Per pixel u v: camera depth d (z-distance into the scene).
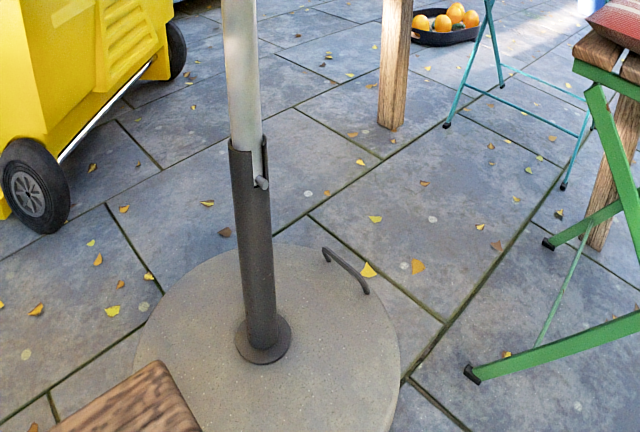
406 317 0.795
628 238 0.960
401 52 1.200
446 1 2.569
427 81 1.598
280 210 1.021
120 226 0.974
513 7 2.613
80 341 0.733
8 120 0.829
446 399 0.672
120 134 1.294
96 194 1.061
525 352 0.600
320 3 2.406
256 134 0.499
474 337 0.761
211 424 0.577
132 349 0.727
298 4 2.381
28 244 0.920
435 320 0.790
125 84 1.275
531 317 0.790
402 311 0.806
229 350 0.658
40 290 0.815
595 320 0.777
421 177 1.127
